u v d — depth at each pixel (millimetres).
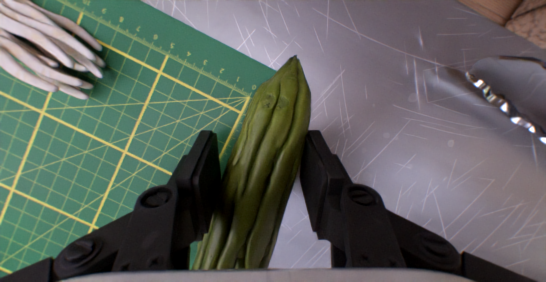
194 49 122
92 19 120
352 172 132
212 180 100
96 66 112
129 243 56
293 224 136
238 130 127
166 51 122
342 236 75
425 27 123
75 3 119
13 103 125
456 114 129
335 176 76
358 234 58
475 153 131
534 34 865
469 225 136
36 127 126
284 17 123
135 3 119
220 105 125
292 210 135
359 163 132
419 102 128
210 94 125
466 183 133
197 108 125
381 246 55
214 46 122
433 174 133
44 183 130
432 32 124
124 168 129
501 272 57
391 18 123
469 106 128
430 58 125
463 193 134
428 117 129
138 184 130
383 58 125
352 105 128
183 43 122
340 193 79
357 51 125
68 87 112
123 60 122
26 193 130
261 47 124
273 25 123
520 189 134
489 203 135
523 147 131
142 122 126
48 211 132
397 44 124
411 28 124
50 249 134
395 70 126
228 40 124
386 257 53
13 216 132
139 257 52
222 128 127
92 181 130
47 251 134
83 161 128
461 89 127
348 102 128
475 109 129
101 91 124
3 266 135
